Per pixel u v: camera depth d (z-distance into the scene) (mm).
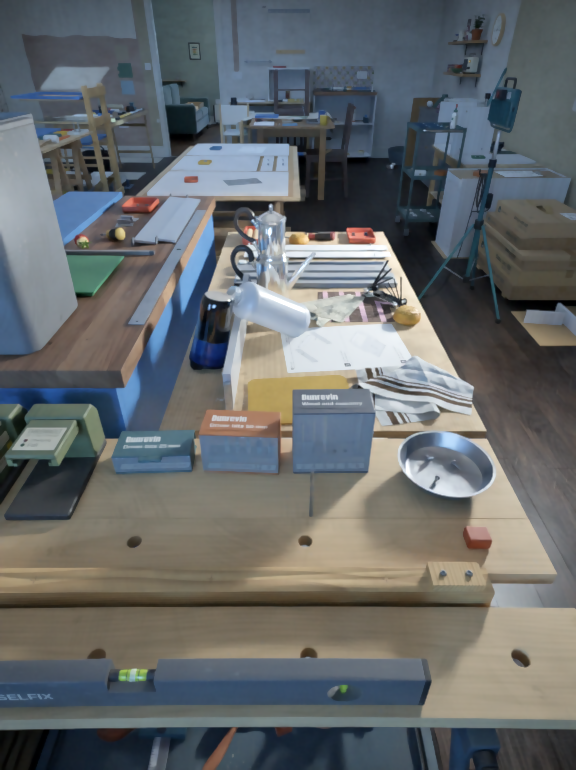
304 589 595
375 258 1687
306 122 5168
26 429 732
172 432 816
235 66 7110
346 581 604
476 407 2265
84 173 4377
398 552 664
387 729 967
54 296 927
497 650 557
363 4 6720
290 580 605
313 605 610
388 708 508
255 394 1001
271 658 498
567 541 1644
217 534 689
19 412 782
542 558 658
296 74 7125
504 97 2508
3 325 832
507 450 2018
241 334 1122
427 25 6851
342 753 934
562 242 3059
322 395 756
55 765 921
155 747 937
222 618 587
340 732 962
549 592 1488
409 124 4187
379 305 1365
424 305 3191
